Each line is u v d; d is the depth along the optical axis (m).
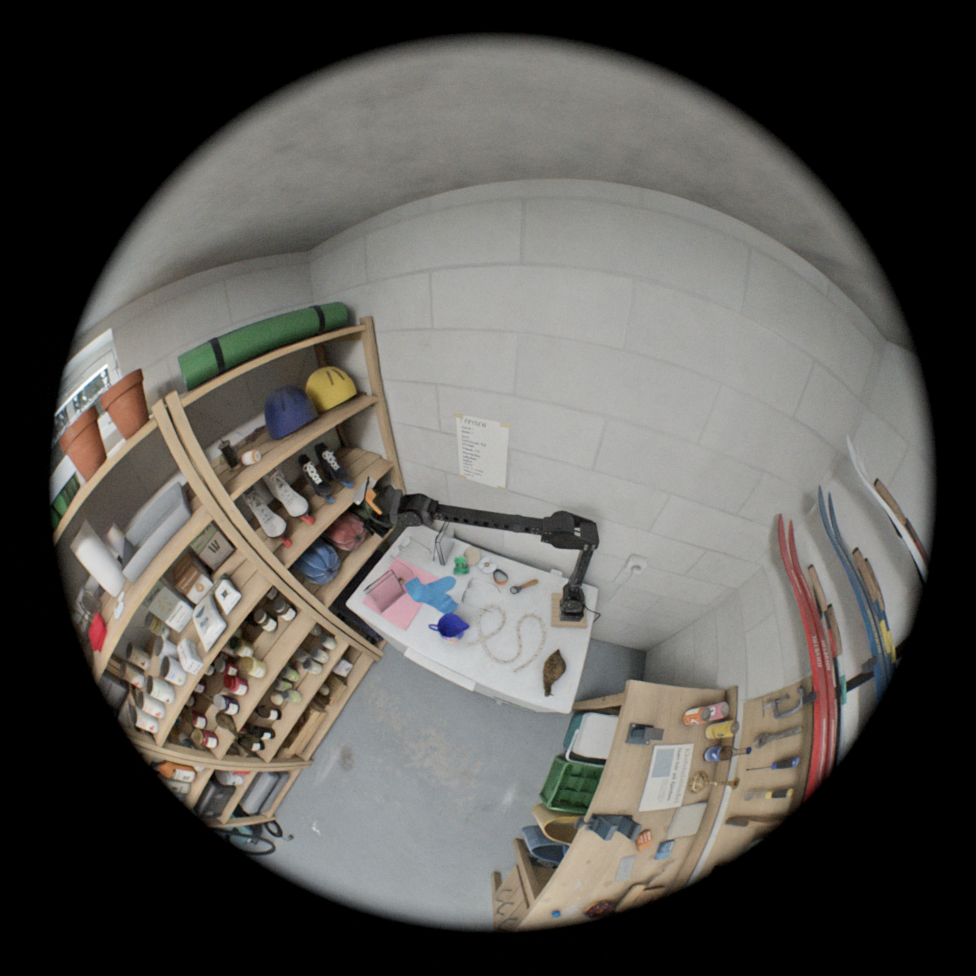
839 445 0.289
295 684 0.807
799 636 0.320
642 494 0.777
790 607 0.421
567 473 0.859
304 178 0.171
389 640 1.144
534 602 0.997
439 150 0.213
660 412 0.602
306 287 0.735
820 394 0.285
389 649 1.468
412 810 0.600
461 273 0.581
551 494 0.944
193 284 0.268
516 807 0.665
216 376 0.410
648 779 0.354
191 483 0.335
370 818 0.482
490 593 1.029
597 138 0.140
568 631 0.890
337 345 0.914
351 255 0.622
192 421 0.480
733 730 0.322
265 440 0.687
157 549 0.256
